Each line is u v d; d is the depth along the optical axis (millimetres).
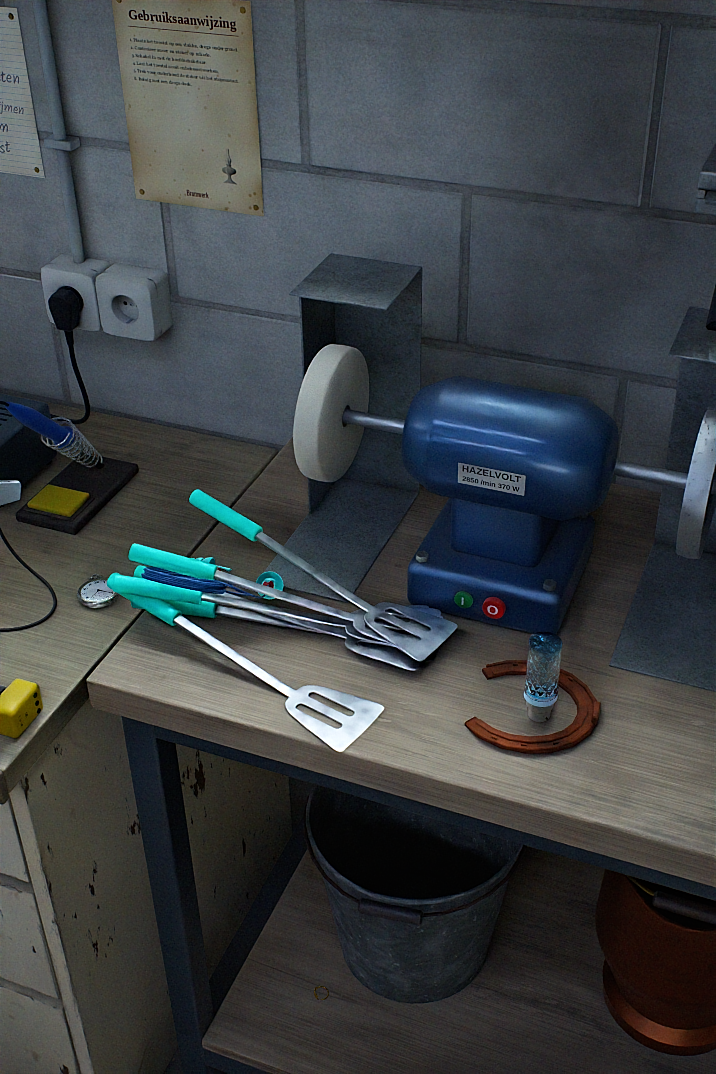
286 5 1397
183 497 1653
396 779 1198
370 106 1423
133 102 1534
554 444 1238
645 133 1325
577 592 1398
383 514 1522
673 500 1429
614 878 1534
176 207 1596
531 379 1539
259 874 2068
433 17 1342
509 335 1517
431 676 1290
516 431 1251
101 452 1747
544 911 1816
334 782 1266
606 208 1388
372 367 1483
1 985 1593
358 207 1499
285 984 1724
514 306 1494
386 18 1361
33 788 1340
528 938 1779
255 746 1250
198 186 1565
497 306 1502
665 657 1303
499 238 1453
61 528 1587
